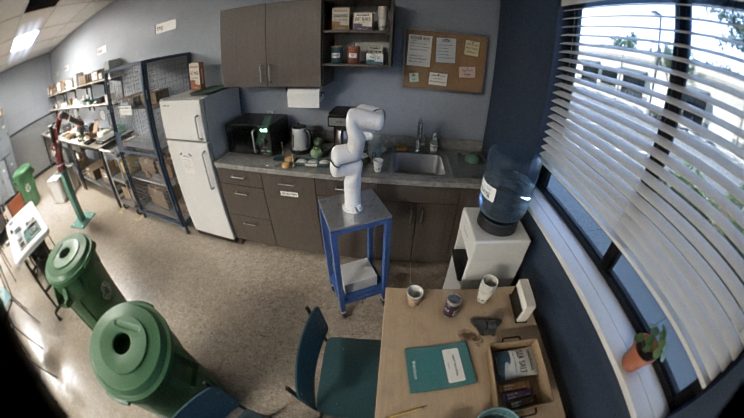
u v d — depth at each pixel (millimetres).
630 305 522
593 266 763
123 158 1801
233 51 1693
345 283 1549
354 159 1235
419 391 628
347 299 1542
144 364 422
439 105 2143
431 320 932
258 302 1582
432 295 1060
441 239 1930
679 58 394
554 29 1067
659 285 391
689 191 371
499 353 730
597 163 836
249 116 2047
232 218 1983
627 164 645
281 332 1389
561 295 854
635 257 542
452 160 2039
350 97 2150
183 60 2039
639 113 603
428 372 701
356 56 1776
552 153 1164
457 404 574
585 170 890
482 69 1989
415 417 536
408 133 2250
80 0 1035
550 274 980
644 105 562
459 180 1748
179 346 675
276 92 2154
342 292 1466
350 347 1013
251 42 1668
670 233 412
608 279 668
